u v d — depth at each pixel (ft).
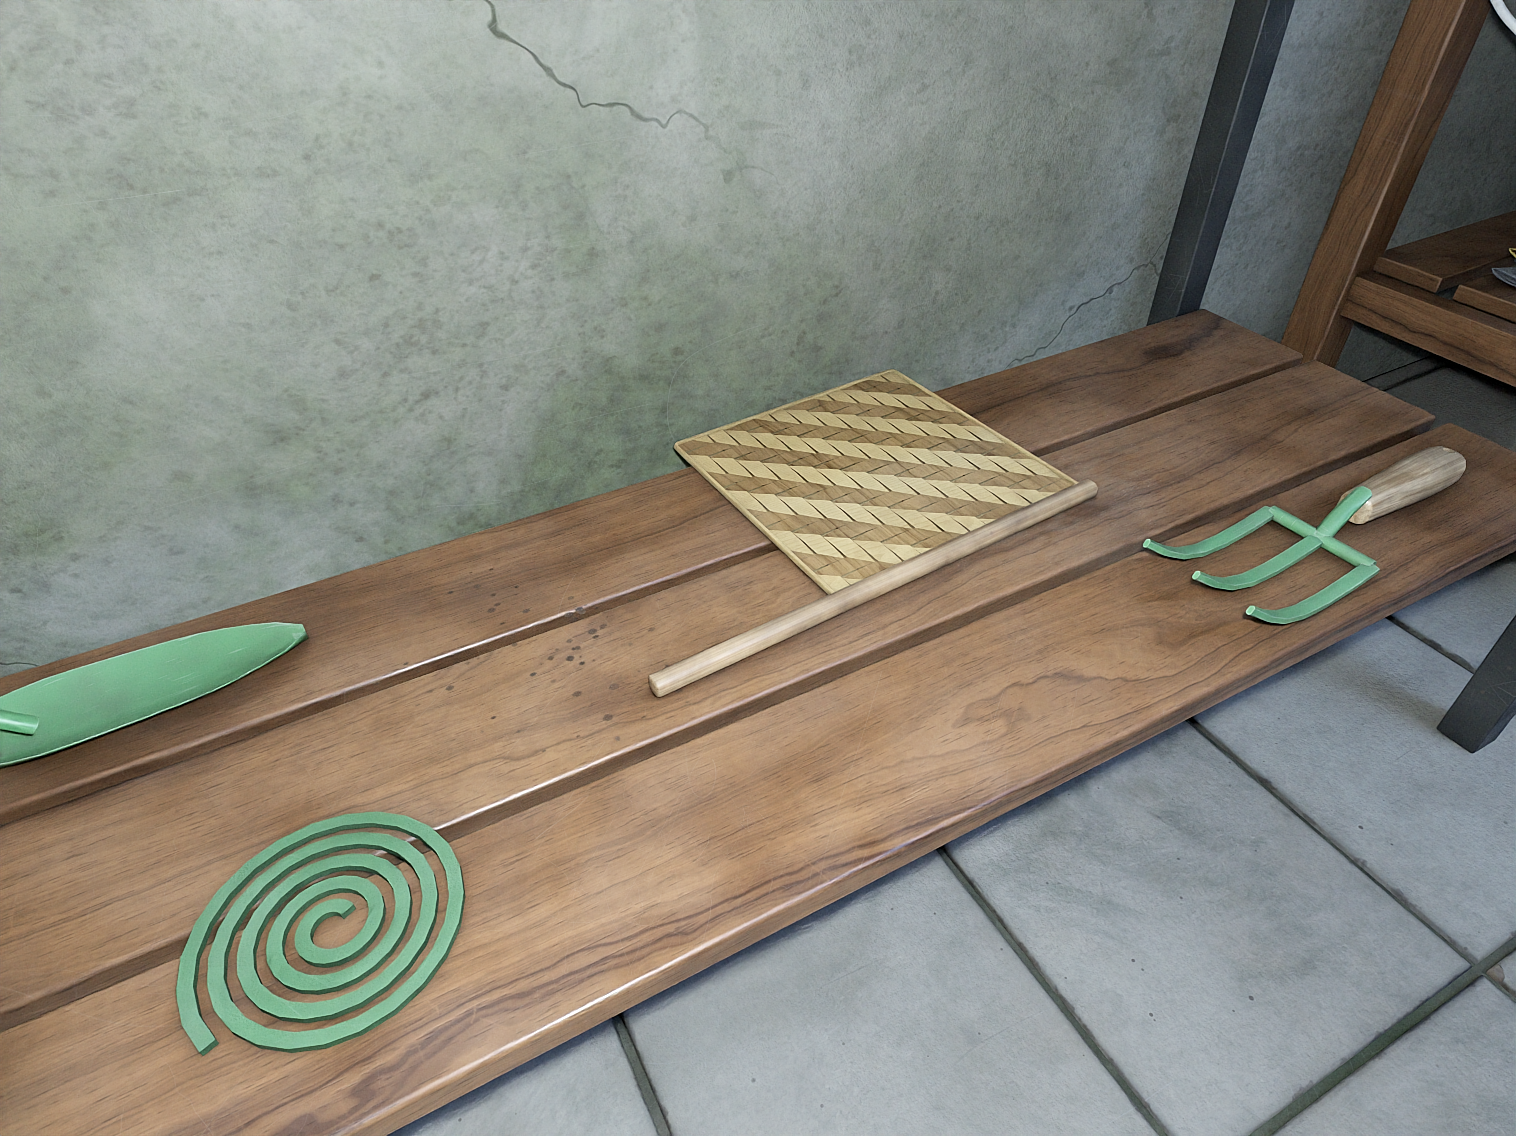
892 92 2.067
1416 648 2.664
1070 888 2.110
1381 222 2.862
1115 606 1.775
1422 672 2.594
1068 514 1.999
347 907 1.314
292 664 1.699
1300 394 2.362
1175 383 2.418
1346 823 2.227
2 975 1.262
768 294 2.213
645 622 1.766
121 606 1.902
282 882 1.346
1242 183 2.788
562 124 1.775
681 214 1.993
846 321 2.372
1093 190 2.519
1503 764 2.351
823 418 2.307
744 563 1.894
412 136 1.666
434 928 1.299
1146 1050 1.841
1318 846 2.181
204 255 1.619
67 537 1.777
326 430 1.895
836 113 2.031
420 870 1.356
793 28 1.881
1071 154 2.411
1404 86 2.648
